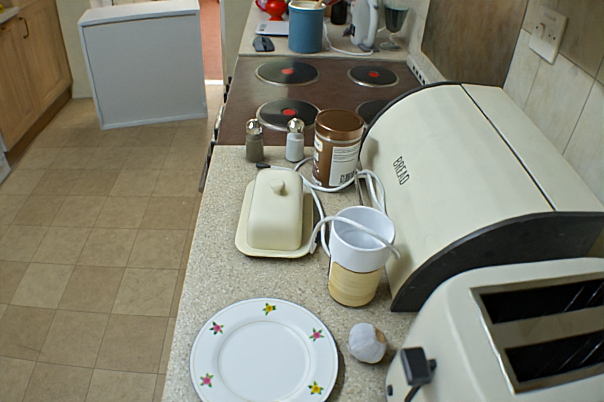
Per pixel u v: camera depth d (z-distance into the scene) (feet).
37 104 7.976
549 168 1.660
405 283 1.655
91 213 6.507
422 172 1.897
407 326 1.715
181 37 7.918
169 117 8.963
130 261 5.751
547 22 1.991
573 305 1.221
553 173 1.630
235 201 2.326
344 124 2.226
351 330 1.584
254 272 1.926
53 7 8.169
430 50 3.890
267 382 1.472
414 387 1.132
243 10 8.764
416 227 1.745
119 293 5.290
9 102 6.928
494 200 1.547
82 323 4.861
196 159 7.844
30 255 5.683
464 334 0.988
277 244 1.990
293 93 3.515
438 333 1.048
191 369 1.466
